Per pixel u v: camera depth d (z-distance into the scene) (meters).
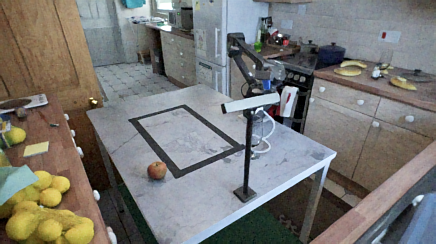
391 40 1.892
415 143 1.478
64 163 0.890
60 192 0.742
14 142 0.977
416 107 1.414
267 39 2.667
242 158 1.021
